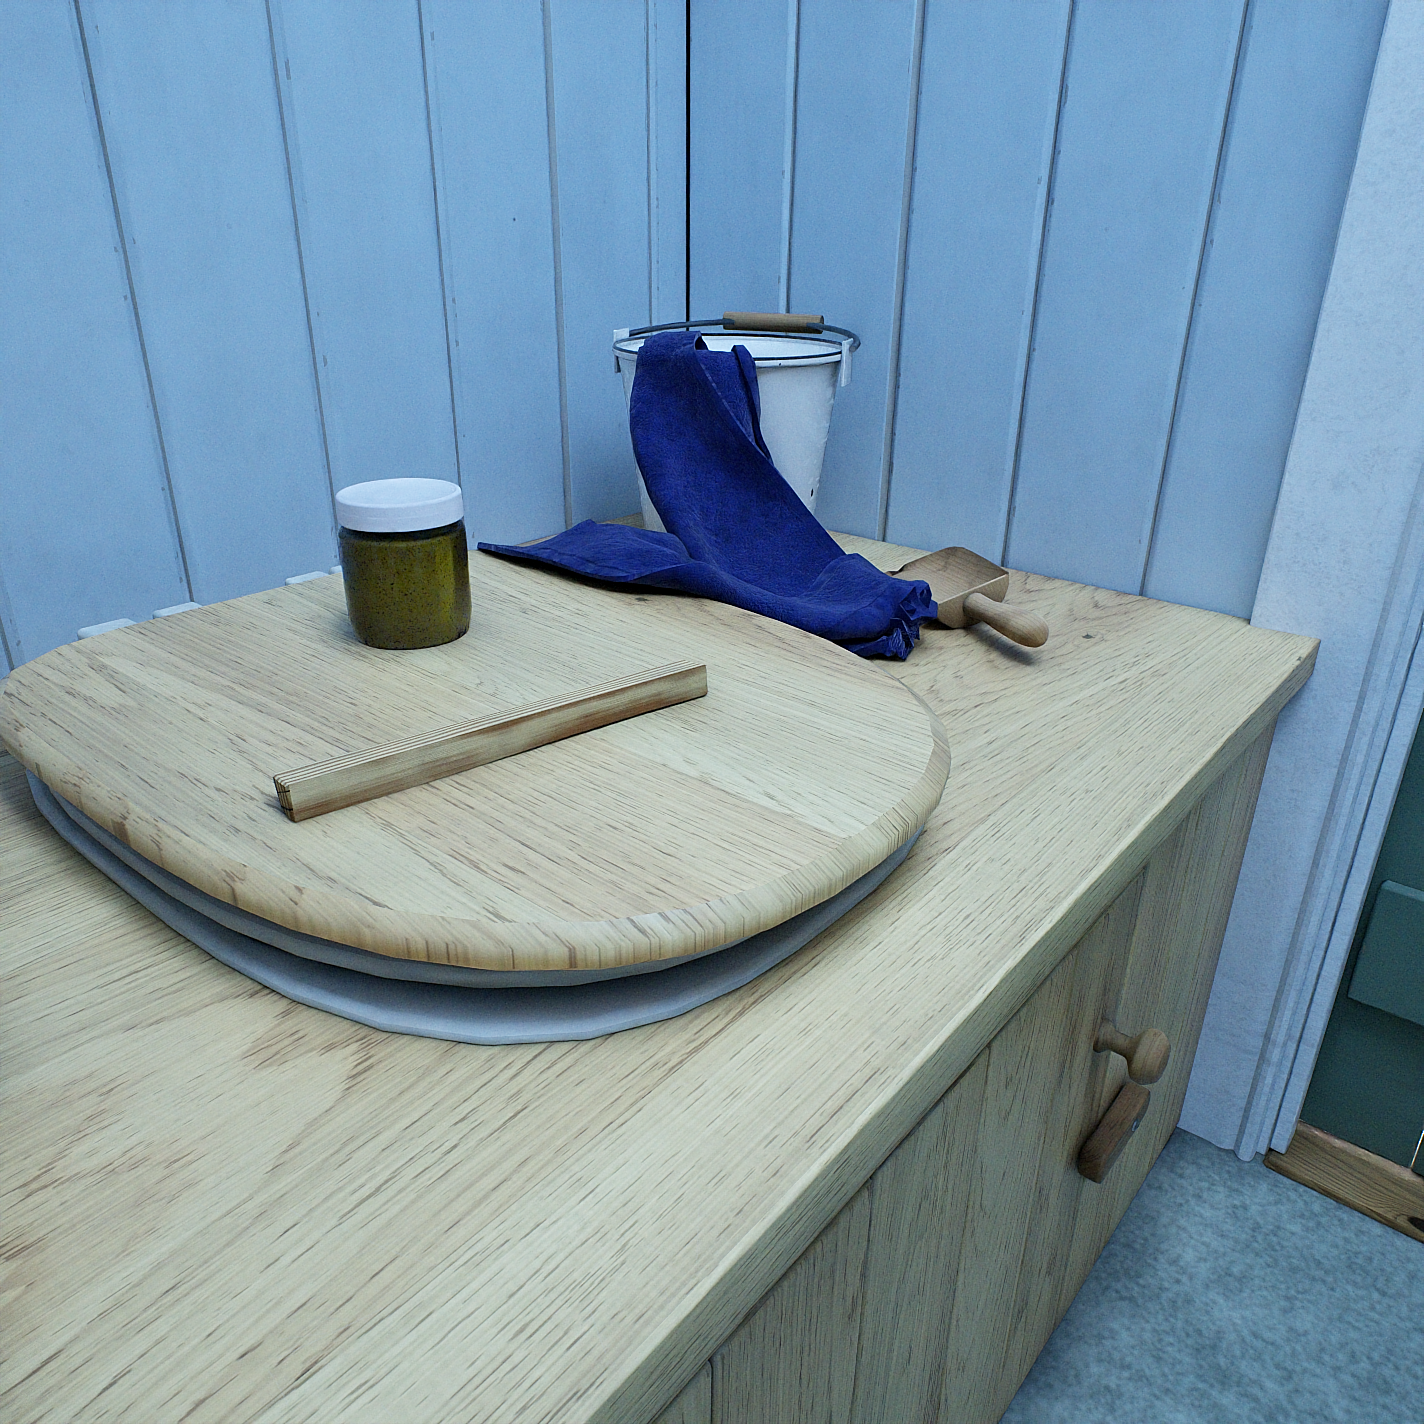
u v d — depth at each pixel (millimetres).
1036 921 458
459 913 378
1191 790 588
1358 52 673
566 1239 313
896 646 723
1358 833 814
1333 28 677
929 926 454
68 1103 359
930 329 910
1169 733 629
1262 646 761
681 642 622
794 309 990
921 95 855
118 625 660
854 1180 361
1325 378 722
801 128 931
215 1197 325
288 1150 342
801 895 399
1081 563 888
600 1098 363
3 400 645
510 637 627
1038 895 476
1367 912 875
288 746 495
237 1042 386
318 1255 307
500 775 472
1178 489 821
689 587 691
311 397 793
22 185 624
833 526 1036
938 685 691
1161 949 713
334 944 403
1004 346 874
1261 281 744
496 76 839
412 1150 342
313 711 530
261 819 435
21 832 515
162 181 679
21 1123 351
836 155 918
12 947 435
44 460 670
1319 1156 938
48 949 434
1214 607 831
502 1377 275
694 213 1027
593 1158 340
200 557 762
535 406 956
